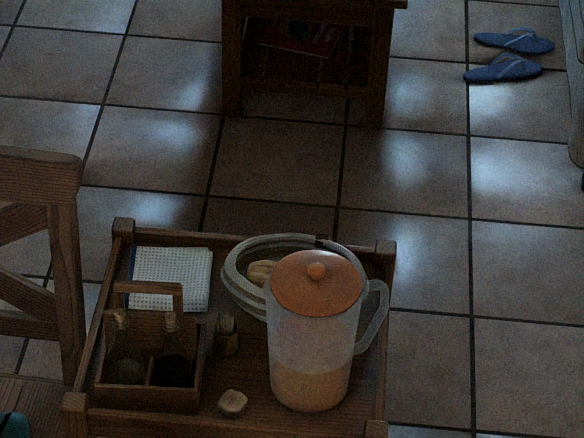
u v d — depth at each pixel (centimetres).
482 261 307.9
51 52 364.1
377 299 197.4
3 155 189.3
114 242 201.5
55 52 364.2
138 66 360.6
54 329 211.4
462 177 330.3
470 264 307.3
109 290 194.4
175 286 171.4
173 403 178.2
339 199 322.8
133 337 179.0
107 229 311.6
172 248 202.3
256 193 323.1
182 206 318.6
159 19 378.0
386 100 353.1
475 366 283.6
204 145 336.2
